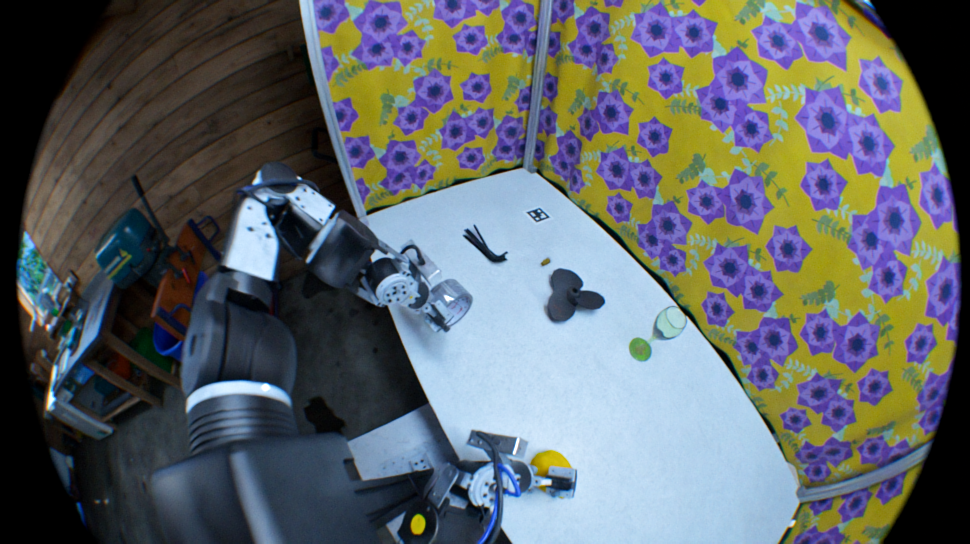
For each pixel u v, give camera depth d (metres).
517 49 0.665
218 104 0.668
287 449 0.117
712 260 0.533
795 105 0.203
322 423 1.111
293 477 0.105
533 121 0.876
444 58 0.604
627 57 0.476
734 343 0.538
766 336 0.440
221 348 0.132
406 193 0.909
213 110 0.668
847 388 0.198
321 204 0.307
